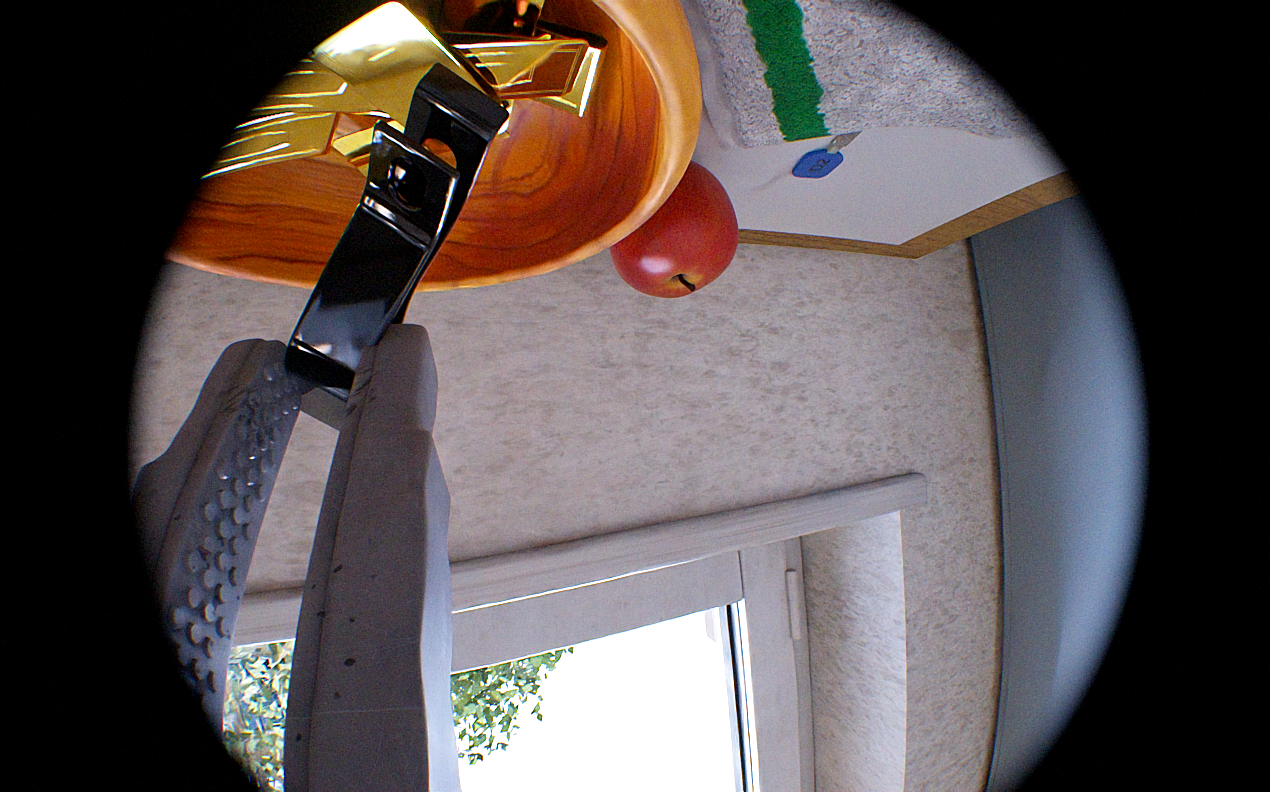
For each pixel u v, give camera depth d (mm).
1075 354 348
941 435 417
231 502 62
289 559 241
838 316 375
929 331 414
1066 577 372
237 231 131
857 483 379
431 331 270
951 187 253
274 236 144
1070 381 356
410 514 56
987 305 424
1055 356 367
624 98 127
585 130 147
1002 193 259
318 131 105
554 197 170
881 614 426
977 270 427
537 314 291
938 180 245
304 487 245
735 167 223
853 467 378
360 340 80
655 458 317
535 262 179
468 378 277
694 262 203
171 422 218
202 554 52
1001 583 452
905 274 405
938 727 419
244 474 66
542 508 291
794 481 357
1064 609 373
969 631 433
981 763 451
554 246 175
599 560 290
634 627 439
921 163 225
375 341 81
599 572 290
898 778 410
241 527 63
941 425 417
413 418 70
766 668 490
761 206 270
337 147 121
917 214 293
